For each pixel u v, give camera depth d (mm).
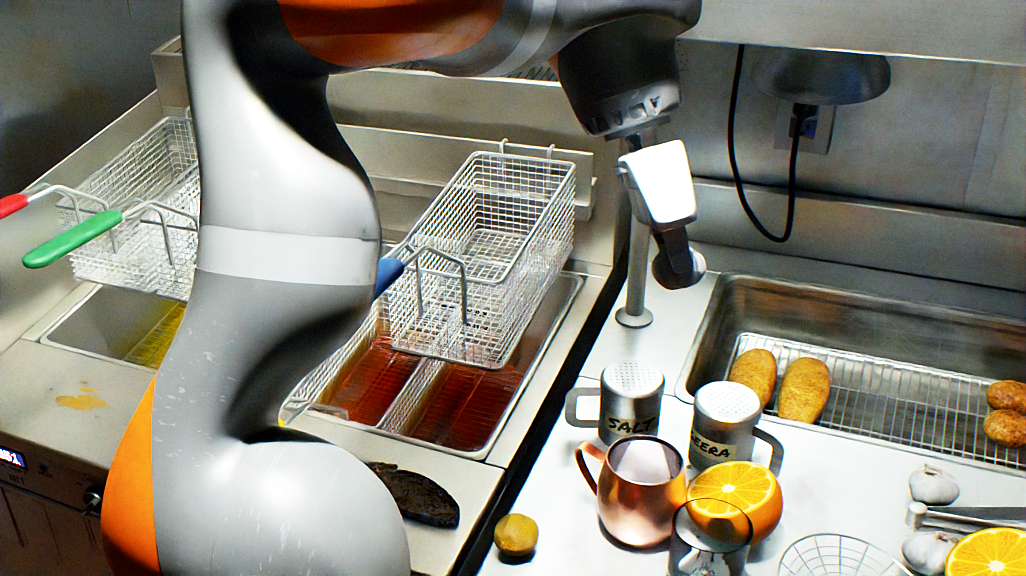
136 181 1950
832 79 1117
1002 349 1343
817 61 1123
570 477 1278
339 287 755
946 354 1390
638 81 969
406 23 708
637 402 1241
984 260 1375
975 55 986
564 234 1518
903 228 1419
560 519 1228
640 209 1033
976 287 1394
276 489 767
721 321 1516
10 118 2426
